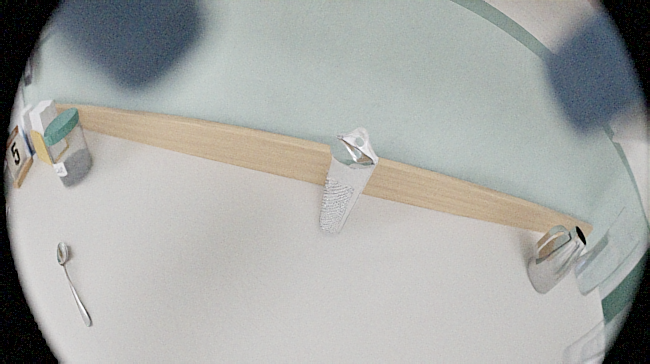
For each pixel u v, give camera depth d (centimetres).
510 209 33.9
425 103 28.7
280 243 26.6
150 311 16.3
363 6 21.6
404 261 28.0
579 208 36.4
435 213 35.4
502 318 22.6
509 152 31.1
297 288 23.1
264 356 17.0
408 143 33.1
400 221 32.8
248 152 32.0
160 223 24.0
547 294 25.7
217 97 30.9
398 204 35.2
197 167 32.1
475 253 30.8
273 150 31.4
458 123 29.7
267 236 26.9
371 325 21.4
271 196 31.4
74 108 19.3
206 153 32.9
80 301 11.8
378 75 27.2
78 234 17.5
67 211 18.5
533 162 31.3
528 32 18.2
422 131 31.5
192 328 16.9
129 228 21.9
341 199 23.6
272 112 32.1
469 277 27.4
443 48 23.4
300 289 23.1
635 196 26.7
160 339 14.6
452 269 28.1
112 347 11.0
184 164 31.9
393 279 25.9
